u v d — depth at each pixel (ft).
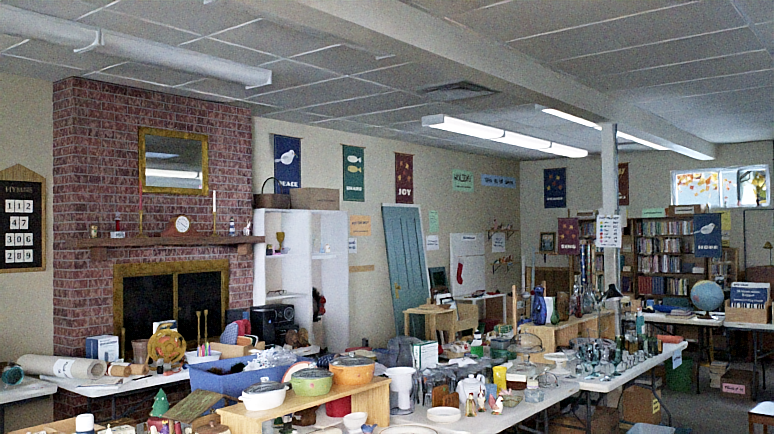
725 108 20.025
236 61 13.870
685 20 11.568
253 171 20.187
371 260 24.602
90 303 15.014
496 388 11.168
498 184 32.599
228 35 12.058
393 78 15.577
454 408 10.209
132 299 16.795
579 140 26.623
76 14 10.826
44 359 13.622
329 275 22.161
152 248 16.324
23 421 14.727
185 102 17.167
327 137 22.862
